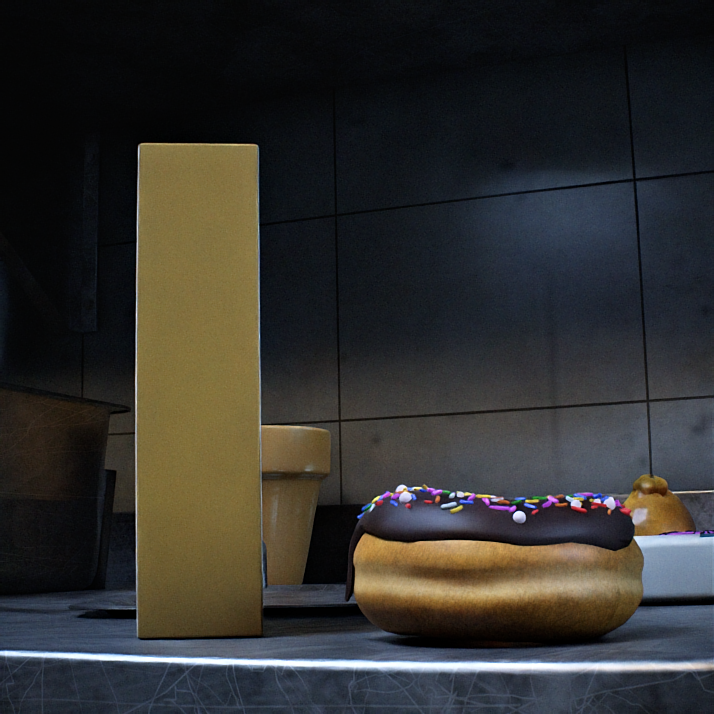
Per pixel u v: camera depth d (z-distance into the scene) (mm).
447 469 1152
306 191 1242
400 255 1196
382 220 1208
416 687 350
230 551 454
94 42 1101
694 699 322
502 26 1092
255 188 475
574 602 380
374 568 402
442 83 1203
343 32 1100
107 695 386
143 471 454
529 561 379
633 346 1103
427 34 1108
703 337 1081
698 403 1076
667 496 960
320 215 1233
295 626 519
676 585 583
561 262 1137
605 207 1129
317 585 891
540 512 390
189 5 1032
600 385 1110
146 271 465
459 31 1102
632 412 1096
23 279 1242
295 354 1223
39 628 513
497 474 1134
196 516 454
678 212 1103
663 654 338
